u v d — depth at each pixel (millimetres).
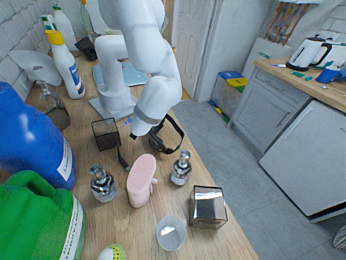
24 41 820
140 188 366
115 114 676
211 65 2106
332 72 1119
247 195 1434
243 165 1676
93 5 1303
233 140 1940
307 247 1201
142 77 912
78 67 992
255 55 2006
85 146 555
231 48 2037
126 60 1151
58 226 259
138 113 370
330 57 1319
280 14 1777
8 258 187
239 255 372
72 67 665
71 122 634
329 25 1440
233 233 403
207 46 1957
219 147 1832
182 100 2477
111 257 294
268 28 1829
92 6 1305
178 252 364
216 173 1572
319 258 1166
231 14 1744
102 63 570
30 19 960
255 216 1309
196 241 382
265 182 1552
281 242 1199
